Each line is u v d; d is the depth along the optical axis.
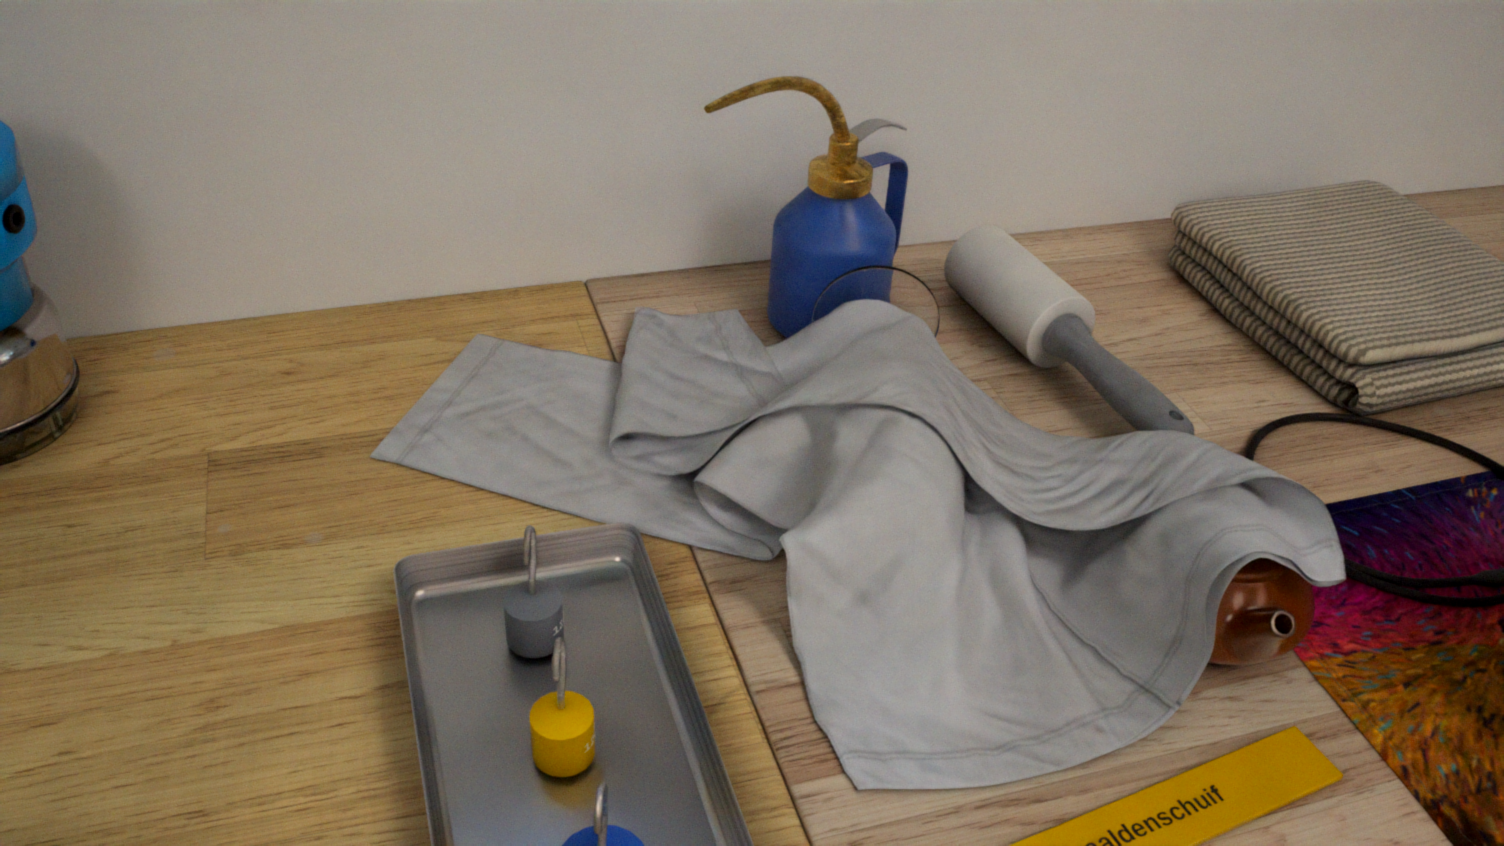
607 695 0.588
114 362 0.779
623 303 0.864
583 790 0.545
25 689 0.573
